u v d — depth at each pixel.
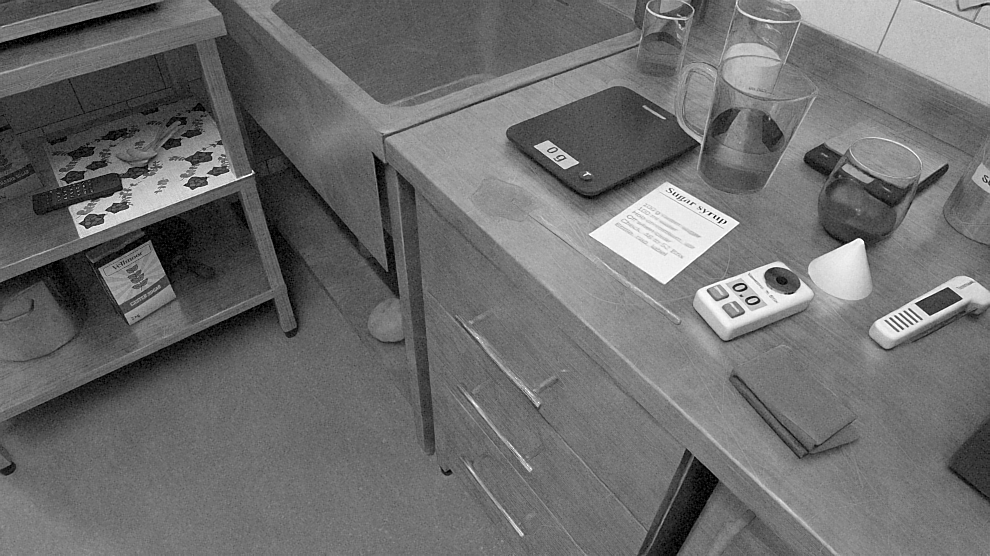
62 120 1.554
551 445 0.865
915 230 0.757
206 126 1.525
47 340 1.443
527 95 0.951
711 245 0.729
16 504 1.419
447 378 1.104
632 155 0.819
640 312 0.658
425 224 0.902
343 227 1.796
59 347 1.479
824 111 0.941
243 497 1.450
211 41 1.183
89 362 1.456
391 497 1.460
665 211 0.769
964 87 0.873
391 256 1.719
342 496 1.459
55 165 1.410
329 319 1.825
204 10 1.142
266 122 1.371
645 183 0.808
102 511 1.416
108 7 1.070
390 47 1.381
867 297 0.678
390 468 1.510
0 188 1.295
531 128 0.857
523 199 0.780
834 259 0.678
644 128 0.863
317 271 1.675
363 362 1.723
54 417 1.580
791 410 0.560
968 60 0.855
